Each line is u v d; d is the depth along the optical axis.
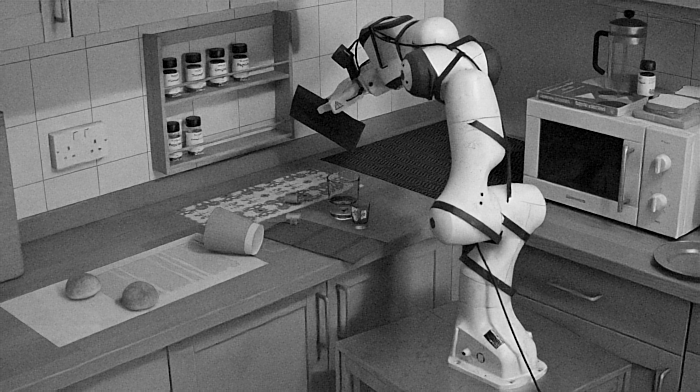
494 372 2.067
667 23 2.651
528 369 2.041
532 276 2.476
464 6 3.163
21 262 2.150
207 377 2.117
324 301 2.258
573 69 2.925
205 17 2.572
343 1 2.900
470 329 2.096
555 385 2.046
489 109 2.015
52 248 2.321
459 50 2.086
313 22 2.840
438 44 2.115
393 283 2.478
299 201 2.597
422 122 3.261
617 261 2.231
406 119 3.208
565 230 2.402
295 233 2.394
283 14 2.690
